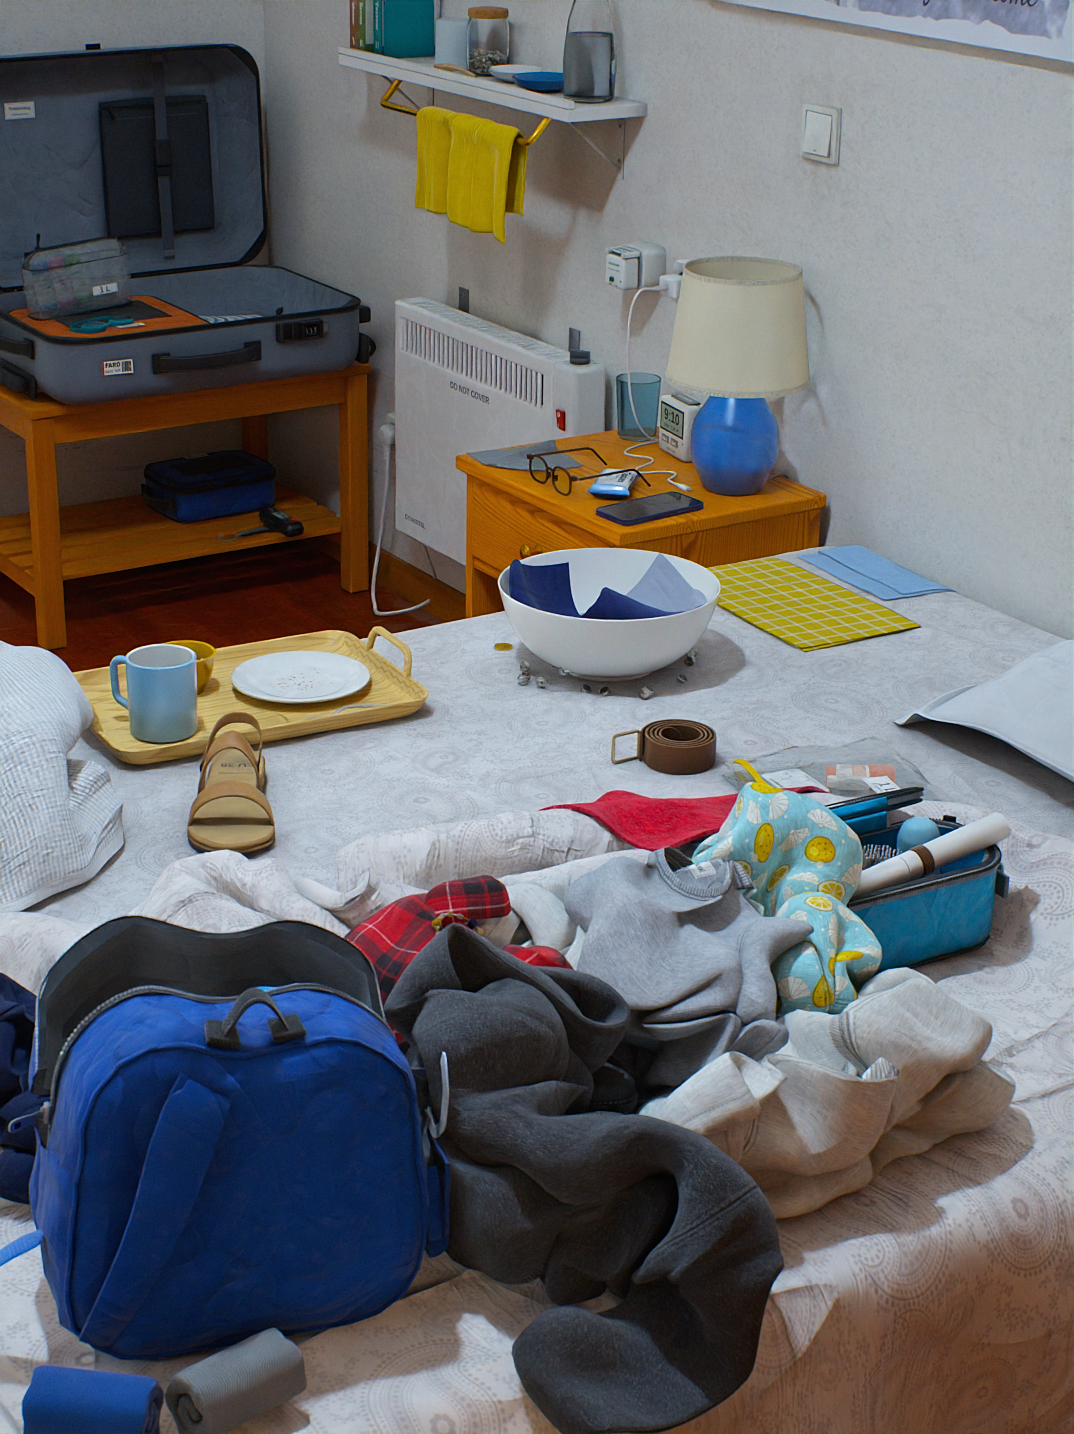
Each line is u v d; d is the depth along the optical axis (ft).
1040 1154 6.887
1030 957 7.977
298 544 17.114
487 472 12.495
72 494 16.701
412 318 14.811
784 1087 6.524
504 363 14.037
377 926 7.159
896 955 7.812
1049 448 10.916
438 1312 6.196
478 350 14.247
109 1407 5.571
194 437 17.054
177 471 16.190
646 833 8.294
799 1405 6.258
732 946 7.113
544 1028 6.394
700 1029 6.761
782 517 12.146
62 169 15.859
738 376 11.724
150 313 15.191
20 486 16.479
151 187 16.141
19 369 14.814
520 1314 6.193
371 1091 5.952
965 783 9.391
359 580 16.169
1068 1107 7.152
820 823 7.550
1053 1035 7.532
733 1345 5.952
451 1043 6.235
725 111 12.391
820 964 7.067
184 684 9.520
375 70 14.241
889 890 7.731
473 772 9.425
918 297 11.449
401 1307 6.207
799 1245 6.474
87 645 15.248
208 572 16.543
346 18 15.402
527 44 13.765
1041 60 10.505
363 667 10.198
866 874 7.786
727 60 12.299
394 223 15.385
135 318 15.065
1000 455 11.189
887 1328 6.414
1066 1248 6.711
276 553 16.928
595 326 13.733
